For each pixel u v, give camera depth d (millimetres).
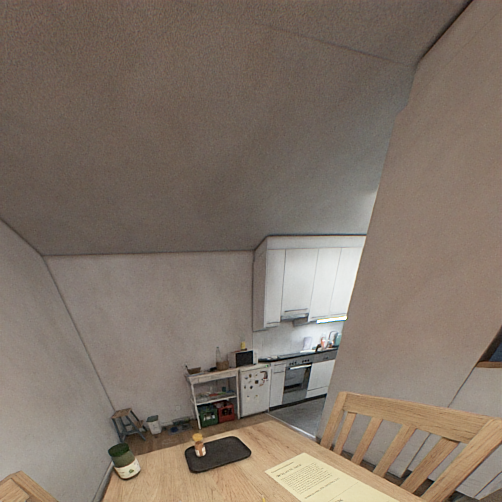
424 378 1053
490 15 649
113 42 648
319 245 2165
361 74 829
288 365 2578
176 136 954
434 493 477
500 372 816
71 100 770
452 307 892
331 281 2402
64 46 641
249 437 797
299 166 1228
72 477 1302
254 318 2576
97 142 927
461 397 944
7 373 989
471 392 908
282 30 678
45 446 1123
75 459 1395
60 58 664
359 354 1357
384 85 879
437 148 819
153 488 573
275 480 528
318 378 2873
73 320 2027
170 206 1389
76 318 2027
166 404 2853
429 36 748
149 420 2641
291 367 2614
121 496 560
